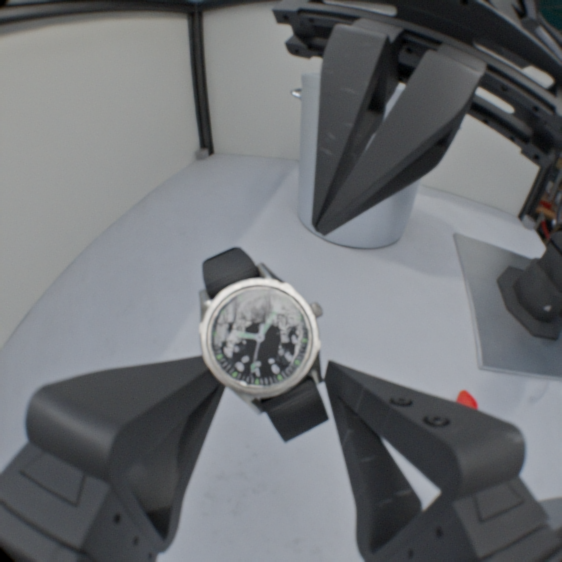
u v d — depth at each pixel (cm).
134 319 41.4
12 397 26.8
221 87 76.1
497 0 5.4
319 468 26.7
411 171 8.8
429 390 33.3
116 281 47.6
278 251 54.1
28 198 35.5
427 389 33.4
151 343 38.3
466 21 5.5
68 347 36.0
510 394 30.8
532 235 64.6
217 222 61.4
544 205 120.4
